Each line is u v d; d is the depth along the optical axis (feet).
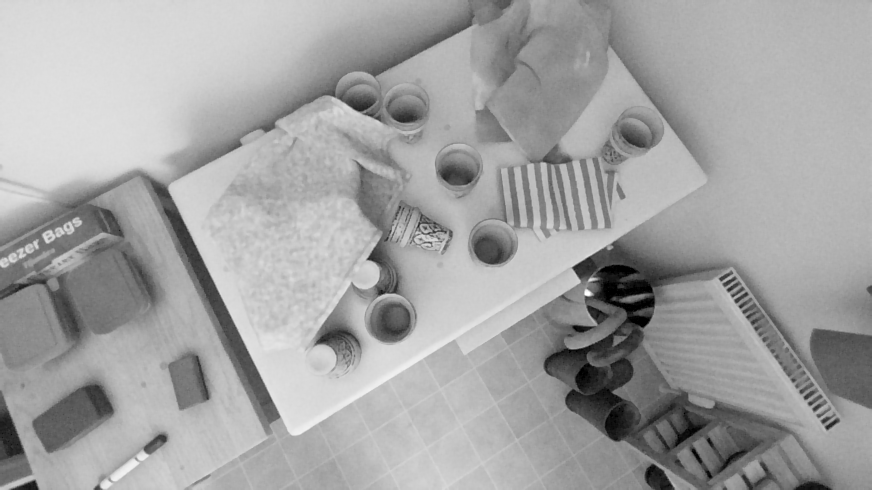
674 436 4.596
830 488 3.190
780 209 2.448
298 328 1.967
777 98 2.122
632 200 2.496
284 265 2.020
